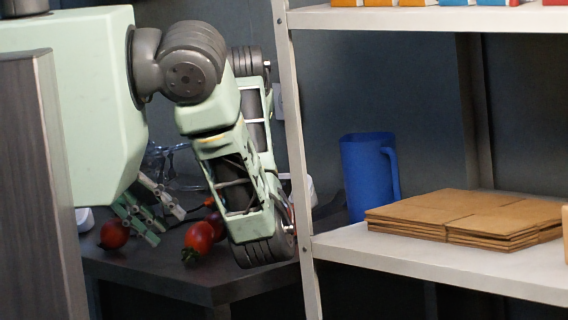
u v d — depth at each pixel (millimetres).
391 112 3074
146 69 2143
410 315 3153
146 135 2237
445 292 3004
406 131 3050
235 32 3438
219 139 2208
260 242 2321
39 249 2033
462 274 2327
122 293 4073
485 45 2829
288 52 2553
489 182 2880
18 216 2027
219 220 2890
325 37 3191
